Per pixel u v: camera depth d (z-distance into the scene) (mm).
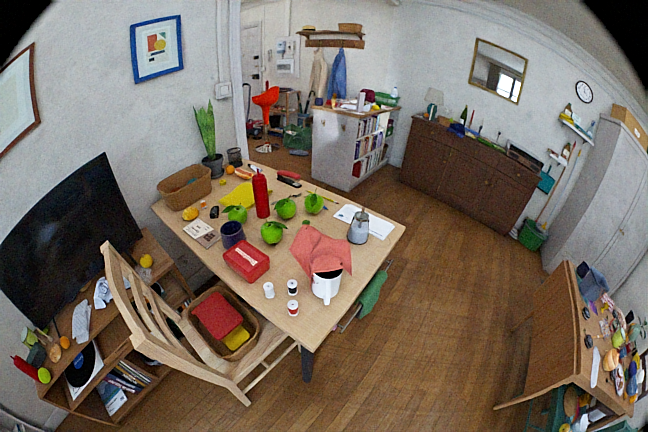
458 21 1199
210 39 682
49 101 253
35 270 388
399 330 1374
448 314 1451
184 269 1347
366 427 976
